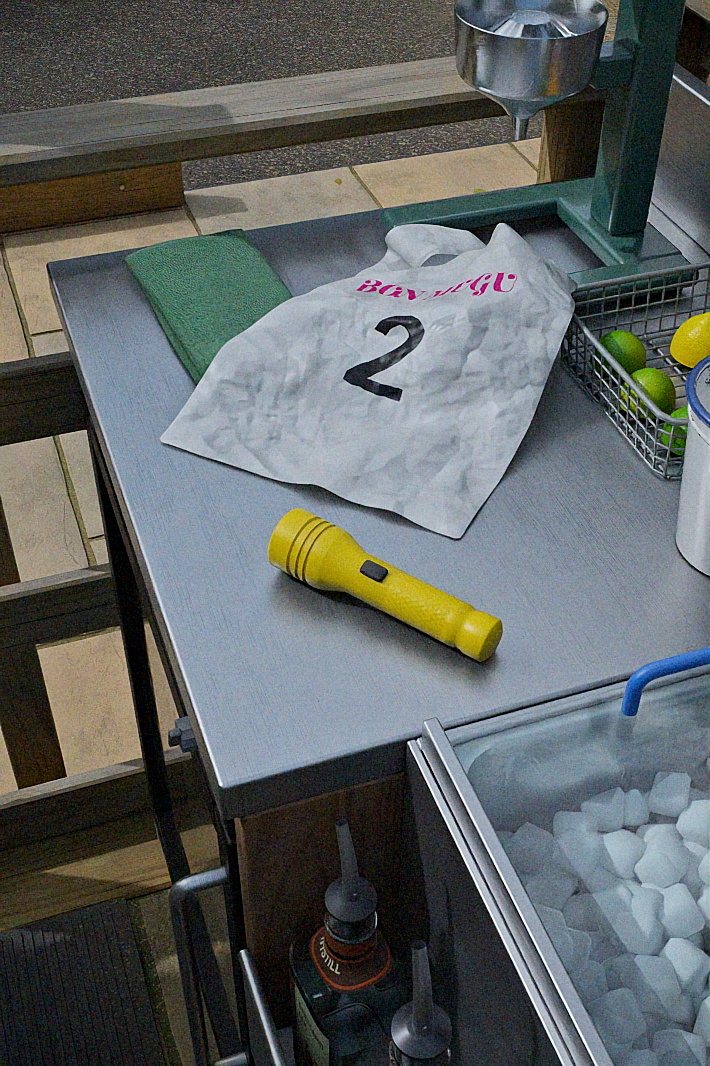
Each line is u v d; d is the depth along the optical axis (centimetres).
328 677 80.1
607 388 103.9
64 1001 158.6
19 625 149.4
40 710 172.4
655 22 104.3
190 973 95.5
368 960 77.1
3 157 112.4
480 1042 75.3
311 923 86.6
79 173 115.2
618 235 117.4
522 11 103.6
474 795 70.3
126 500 92.9
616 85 107.6
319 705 78.4
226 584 86.3
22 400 129.9
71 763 243.1
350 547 83.6
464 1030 78.3
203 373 101.0
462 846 70.9
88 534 292.3
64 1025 156.5
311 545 83.5
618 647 82.3
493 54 99.7
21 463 311.2
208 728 77.0
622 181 113.5
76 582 148.3
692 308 113.3
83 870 173.3
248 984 83.8
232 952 98.1
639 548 89.4
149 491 93.6
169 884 172.1
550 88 101.0
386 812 81.1
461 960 75.3
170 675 96.7
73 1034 155.6
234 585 86.3
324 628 83.3
